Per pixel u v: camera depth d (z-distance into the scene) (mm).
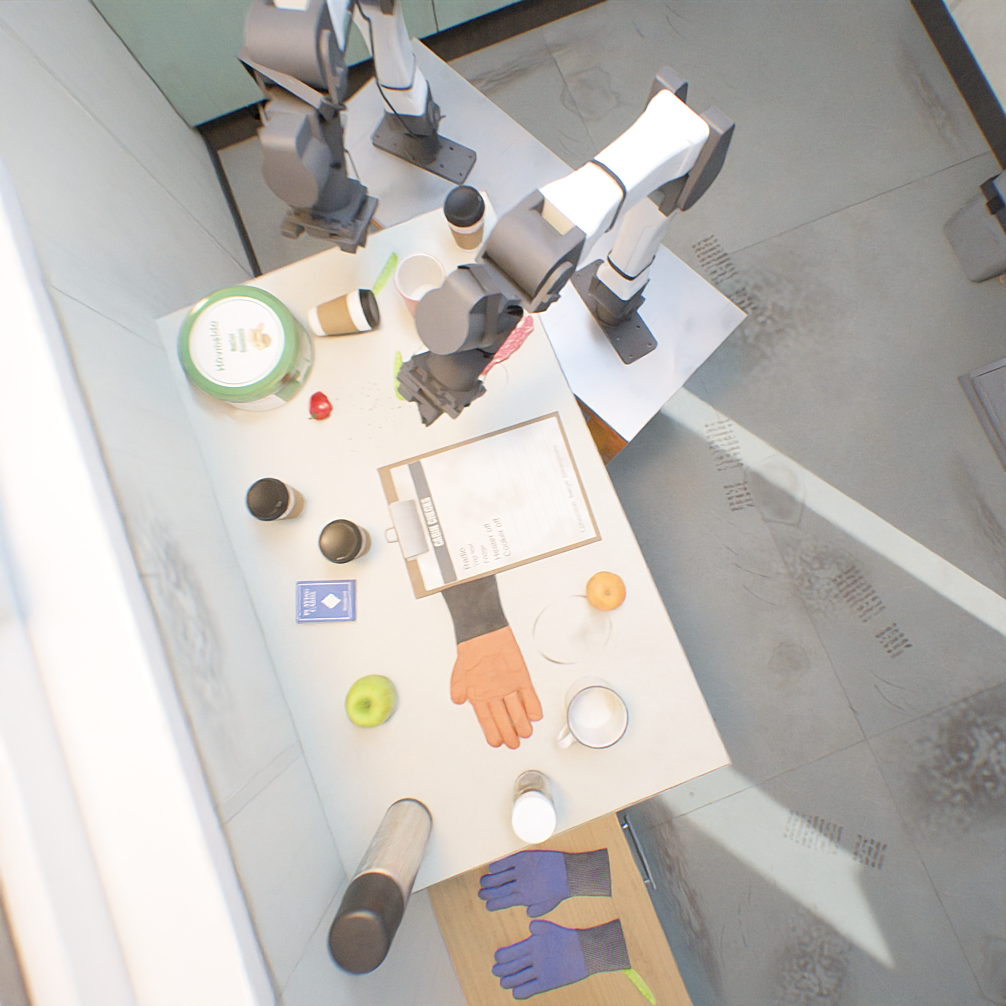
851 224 1692
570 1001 1076
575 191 501
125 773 469
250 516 900
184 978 451
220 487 907
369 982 791
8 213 535
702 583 1590
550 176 1026
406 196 1029
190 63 1430
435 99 1049
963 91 1717
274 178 556
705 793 1530
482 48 1786
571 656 863
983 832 1500
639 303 889
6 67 807
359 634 876
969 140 1710
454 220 836
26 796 428
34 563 490
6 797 421
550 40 1785
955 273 1667
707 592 1587
